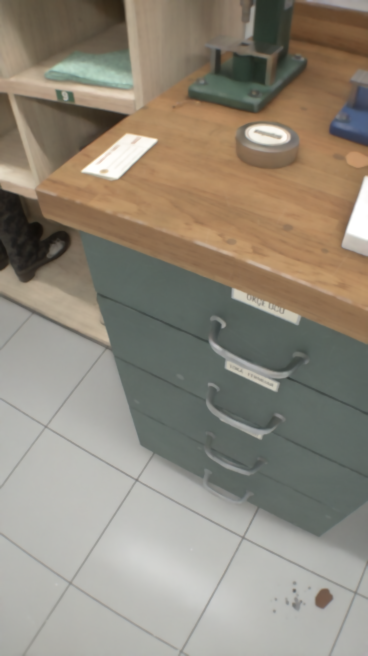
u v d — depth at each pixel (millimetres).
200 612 1005
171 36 585
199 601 1020
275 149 450
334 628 972
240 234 409
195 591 1034
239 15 724
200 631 980
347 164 478
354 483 692
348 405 536
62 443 1255
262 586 1036
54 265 1537
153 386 797
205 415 780
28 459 1227
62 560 1075
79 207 449
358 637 957
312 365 509
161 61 595
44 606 1010
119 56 671
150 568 1066
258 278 400
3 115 1033
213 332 522
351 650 941
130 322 654
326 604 1003
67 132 891
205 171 468
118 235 454
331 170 471
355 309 366
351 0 645
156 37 557
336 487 739
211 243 402
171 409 840
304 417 611
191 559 1077
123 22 851
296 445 691
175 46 606
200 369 657
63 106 841
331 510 835
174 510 1148
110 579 1050
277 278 387
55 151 888
